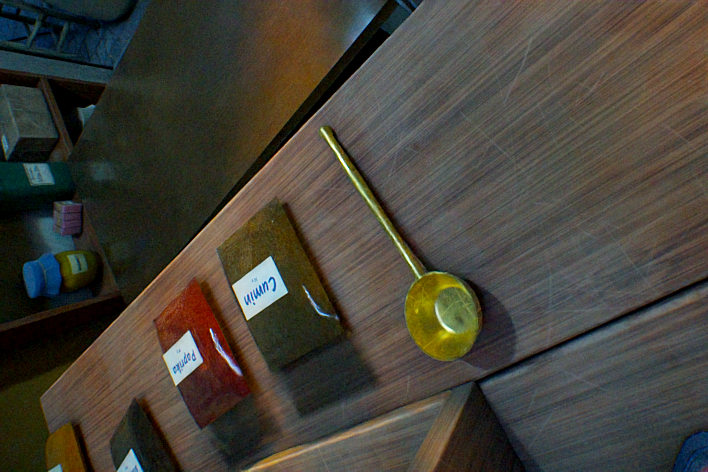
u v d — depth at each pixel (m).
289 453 0.245
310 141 0.240
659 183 0.153
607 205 0.162
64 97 1.511
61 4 1.636
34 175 1.192
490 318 0.188
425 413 0.194
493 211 0.186
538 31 0.173
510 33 0.179
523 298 0.180
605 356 0.164
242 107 0.840
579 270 0.168
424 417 0.194
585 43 0.164
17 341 1.010
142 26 1.018
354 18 0.691
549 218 0.173
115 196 1.112
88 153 1.182
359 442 0.214
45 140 1.299
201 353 0.273
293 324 0.229
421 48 0.201
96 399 0.386
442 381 0.201
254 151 0.826
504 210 0.183
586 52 0.164
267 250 0.237
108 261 1.143
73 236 1.299
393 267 0.214
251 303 0.242
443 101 0.196
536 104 0.175
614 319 0.168
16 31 2.503
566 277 0.171
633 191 0.158
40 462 0.955
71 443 0.393
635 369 0.159
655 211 0.154
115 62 1.928
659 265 0.154
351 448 0.217
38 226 1.254
